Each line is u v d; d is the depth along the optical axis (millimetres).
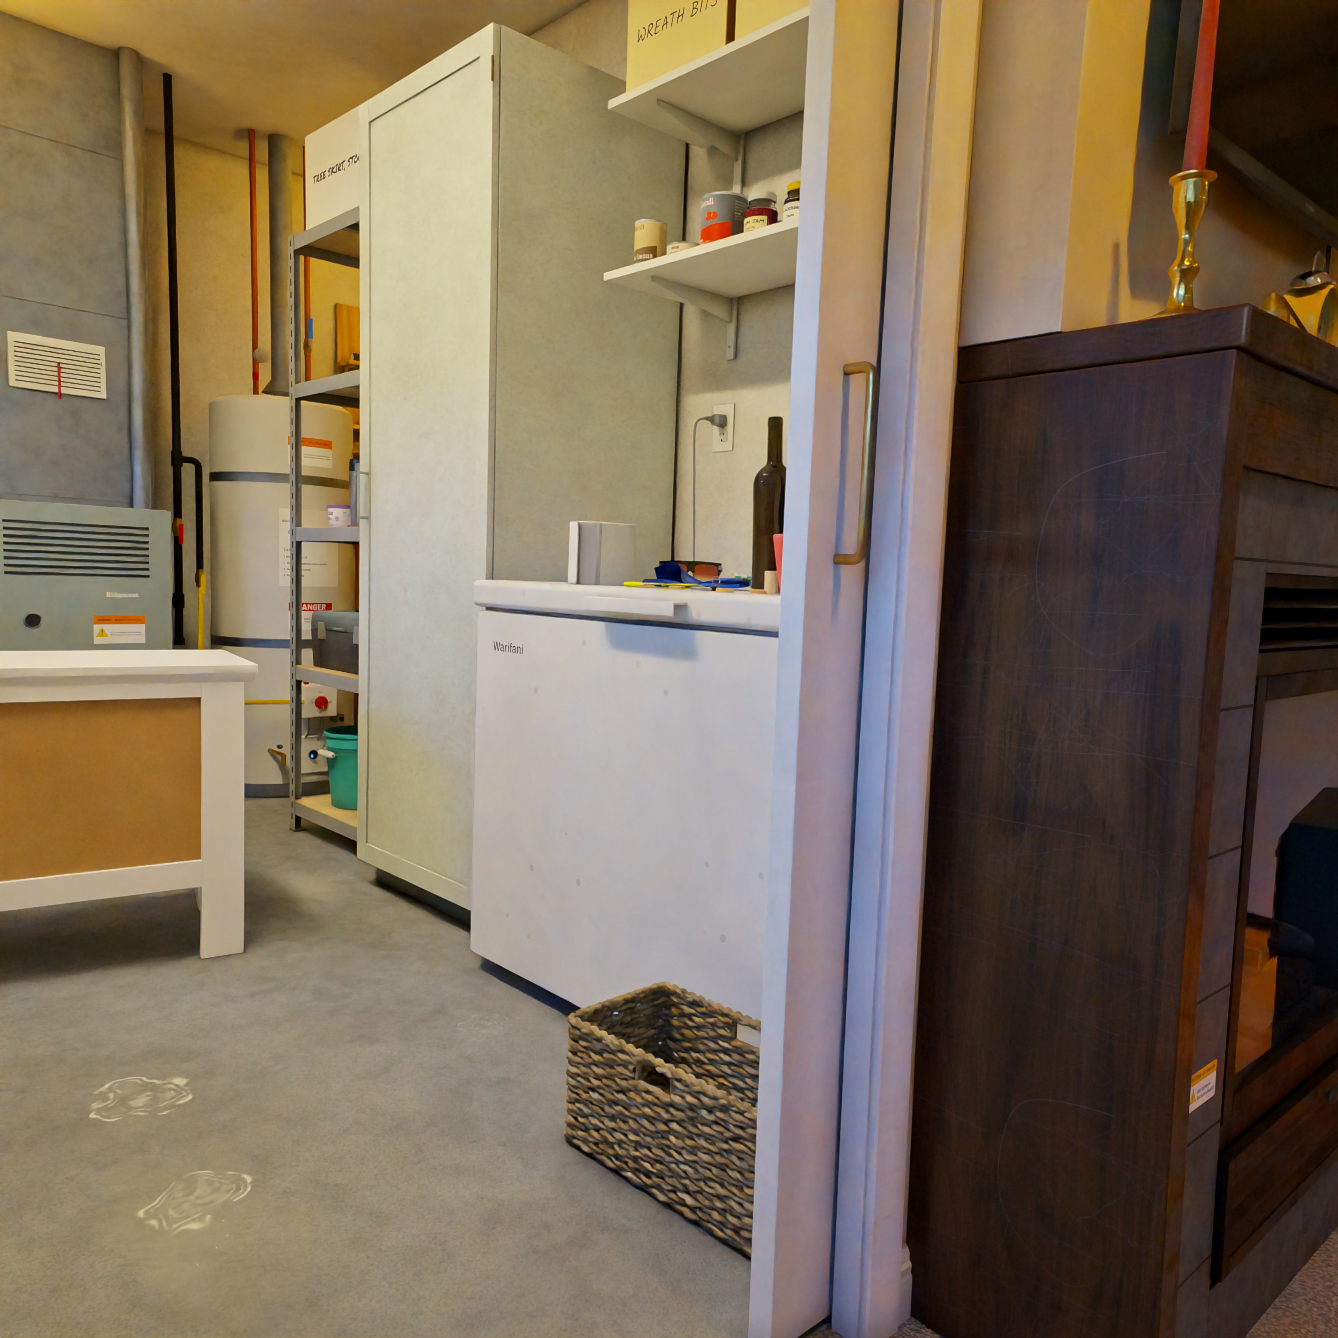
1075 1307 1144
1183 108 1113
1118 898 1088
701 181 2663
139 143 3402
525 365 2417
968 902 1214
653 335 2664
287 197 3998
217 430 3909
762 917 1691
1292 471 1127
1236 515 1029
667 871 1851
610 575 2080
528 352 2420
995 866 1188
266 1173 1549
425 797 2646
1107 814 1093
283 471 3879
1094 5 1089
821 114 1088
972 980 1215
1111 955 1096
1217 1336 1234
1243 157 1210
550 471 2491
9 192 3236
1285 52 1253
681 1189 1469
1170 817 1047
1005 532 1163
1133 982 1081
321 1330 1244
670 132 2545
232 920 2376
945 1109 1249
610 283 2559
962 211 1151
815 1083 1220
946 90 1119
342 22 3130
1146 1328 1090
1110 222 1158
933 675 1230
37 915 2607
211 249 4166
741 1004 1732
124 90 3368
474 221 2383
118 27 3239
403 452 2657
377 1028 2030
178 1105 1732
